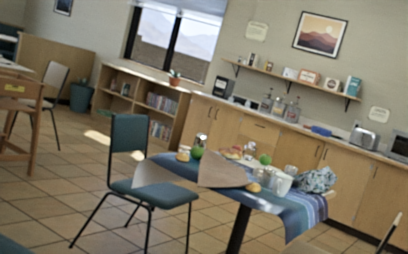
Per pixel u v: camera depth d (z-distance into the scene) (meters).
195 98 4.840
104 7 6.213
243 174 2.049
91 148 4.353
